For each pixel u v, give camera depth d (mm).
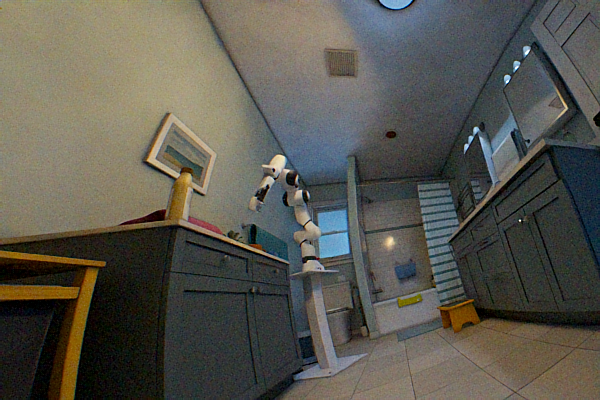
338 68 1345
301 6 787
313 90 1380
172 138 420
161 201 377
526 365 708
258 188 679
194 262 321
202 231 360
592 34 1011
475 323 1627
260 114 1198
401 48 1498
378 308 1996
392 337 1755
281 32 836
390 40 1380
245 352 432
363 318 2228
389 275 2786
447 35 1572
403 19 1266
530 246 1060
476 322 1636
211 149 663
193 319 274
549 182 909
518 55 1784
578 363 606
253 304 562
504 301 1371
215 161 710
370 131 2236
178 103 434
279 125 1438
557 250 922
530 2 1504
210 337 311
